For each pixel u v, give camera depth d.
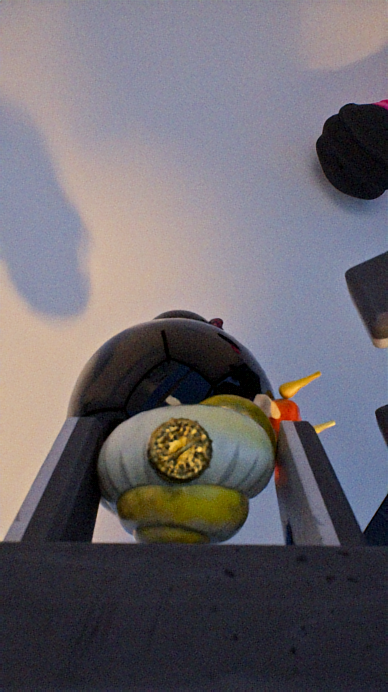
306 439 0.131
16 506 0.299
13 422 0.311
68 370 0.323
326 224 0.368
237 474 0.119
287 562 0.076
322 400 0.333
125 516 0.120
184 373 0.148
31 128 0.366
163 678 0.060
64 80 0.380
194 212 0.361
